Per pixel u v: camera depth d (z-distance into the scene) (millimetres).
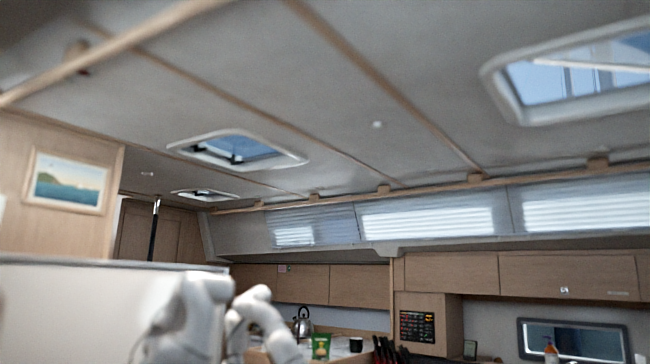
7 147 1633
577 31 1017
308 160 2168
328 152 2039
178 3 966
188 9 865
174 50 1168
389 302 3165
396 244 2866
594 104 1439
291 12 984
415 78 1277
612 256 2246
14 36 494
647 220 2014
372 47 1118
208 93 1433
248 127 1741
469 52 1125
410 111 1505
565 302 2659
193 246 3938
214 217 3951
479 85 1307
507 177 2366
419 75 1258
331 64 1213
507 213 2391
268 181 2685
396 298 2927
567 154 1941
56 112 1652
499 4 930
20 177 1659
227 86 1375
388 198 2814
